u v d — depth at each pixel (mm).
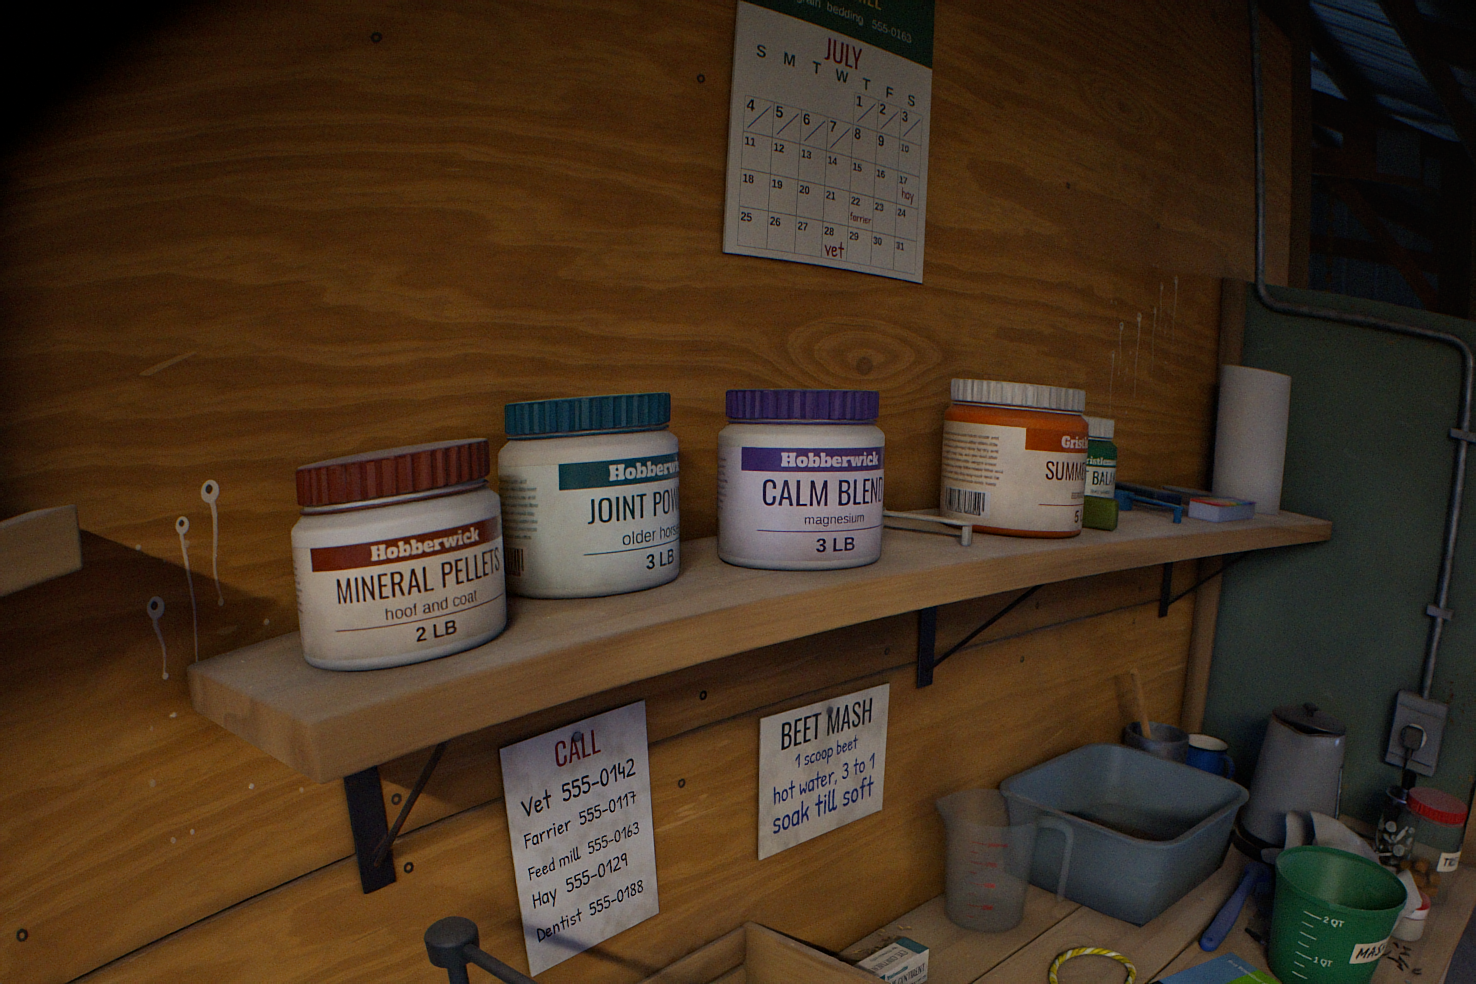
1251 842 1541
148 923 613
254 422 535
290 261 495
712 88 651
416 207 539
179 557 536
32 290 369
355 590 488
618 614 609
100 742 541
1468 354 1208
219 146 409
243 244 463
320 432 575
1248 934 1337
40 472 434
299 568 494
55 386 415
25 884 527
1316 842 1350
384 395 598
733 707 990
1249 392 1333
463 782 788
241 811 645
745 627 641
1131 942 1307
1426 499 1390
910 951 1188
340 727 457
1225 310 1440
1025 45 872
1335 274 5156
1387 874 1212
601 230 657
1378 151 3046
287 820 677
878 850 1263
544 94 555
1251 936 1325
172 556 532
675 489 658
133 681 544
